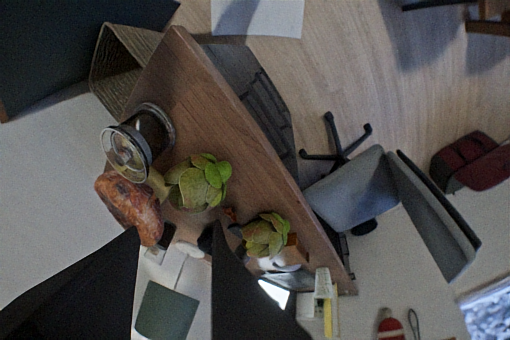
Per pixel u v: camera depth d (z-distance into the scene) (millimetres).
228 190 326
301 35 651
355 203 678
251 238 289
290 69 774
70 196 369
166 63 185
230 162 278
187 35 174
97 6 276
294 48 700
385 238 1032
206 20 669
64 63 321
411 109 699
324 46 657
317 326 920
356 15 517
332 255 452
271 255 270
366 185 587
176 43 167
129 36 392
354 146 864
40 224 257
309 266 536
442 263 261
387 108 752
